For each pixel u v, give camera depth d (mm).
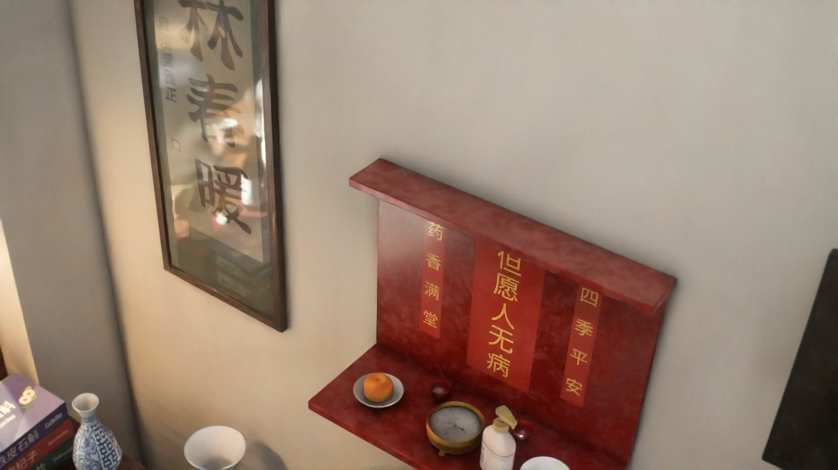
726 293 1723
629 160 1720
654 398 1921
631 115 1679
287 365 2579
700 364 1822
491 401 2163
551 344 1992
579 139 1761
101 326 2956
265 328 2563
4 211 2507
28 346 2745
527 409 2114
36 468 2564
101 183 2716
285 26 2051
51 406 2569
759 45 1493
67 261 2752
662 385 1895
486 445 1954
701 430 1888
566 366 1994
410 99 1945
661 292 1729
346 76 2015
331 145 2127
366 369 2230
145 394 3106
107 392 3078
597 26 1641
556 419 2077
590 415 2016
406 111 1964
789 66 1480
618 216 1785
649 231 1760
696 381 1844
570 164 1795
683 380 1861
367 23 1922
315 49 2031
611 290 1734
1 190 2477
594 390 1980
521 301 1987
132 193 2647
